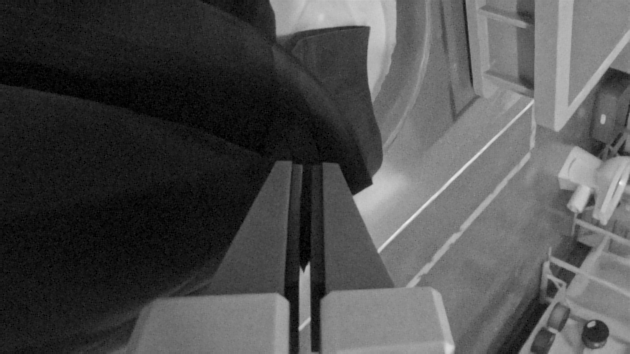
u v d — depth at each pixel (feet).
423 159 1.019
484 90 1.068
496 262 9.148
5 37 0.275
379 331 0.190
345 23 0.537
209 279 0.455
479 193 7.467
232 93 0.320
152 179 0.276
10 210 0.254
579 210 10.775
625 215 13.183
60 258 0.268
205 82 0.314
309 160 0.317
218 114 0.326
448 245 7.079
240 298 0.180
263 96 0.323
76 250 0.270
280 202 0.259
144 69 0.304
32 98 0.256
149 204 0.278
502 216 8.644
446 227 6.844
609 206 10.470
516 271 10.449
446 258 7.164
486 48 1.009
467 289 8.295
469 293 8.438
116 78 0.303
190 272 0.308
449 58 0.982
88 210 0.267
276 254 0.223
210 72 0.311
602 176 10.561
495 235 8.644
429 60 0.923
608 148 13.876
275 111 0.328
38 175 0.255
